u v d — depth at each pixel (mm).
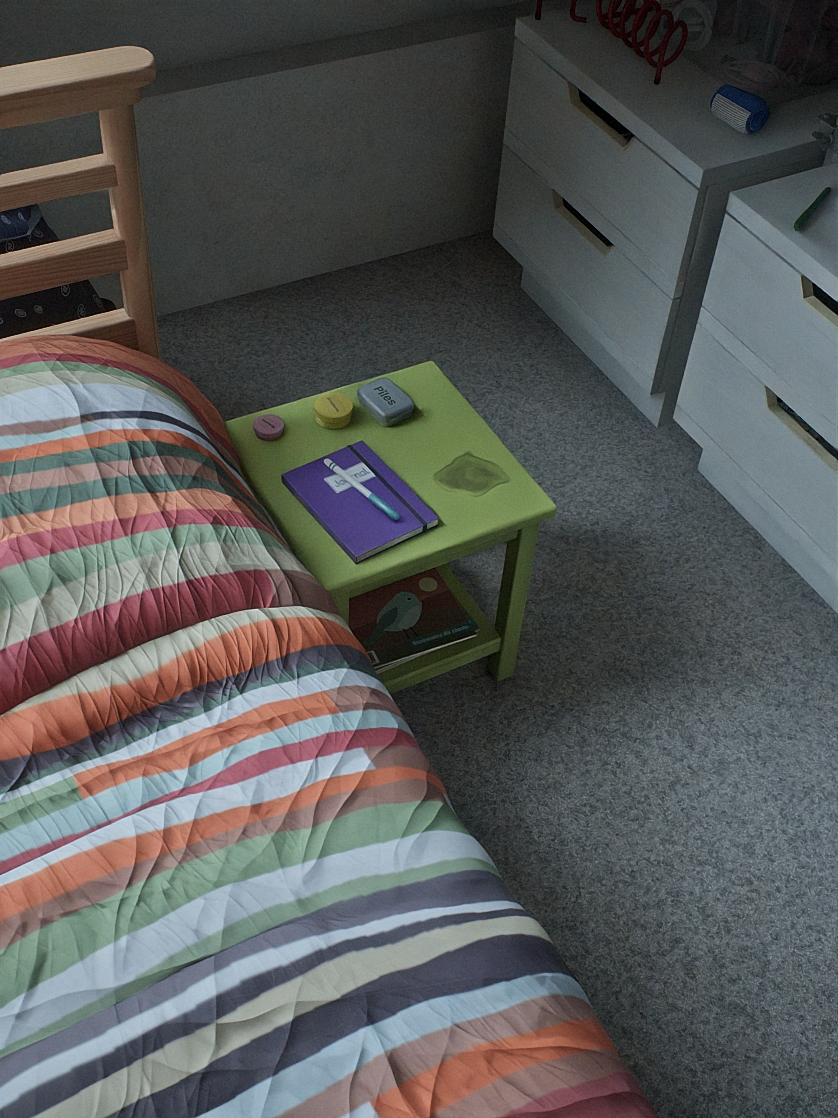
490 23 2562
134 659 1316
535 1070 1090
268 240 2620
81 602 1306
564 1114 1066
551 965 1182
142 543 1353
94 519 1355
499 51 2587
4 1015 1100
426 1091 1075
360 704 1347
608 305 2363
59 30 2095
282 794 1252
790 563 2241
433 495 1769
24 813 1228
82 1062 1065
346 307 2669
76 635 1296
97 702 1285
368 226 2720
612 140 2195
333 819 1238
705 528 2292
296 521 1720
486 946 1158
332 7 2357
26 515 1336
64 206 2352
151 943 1146
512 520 1745
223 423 1747
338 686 1352
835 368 1897
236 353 2548
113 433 1424
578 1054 1114
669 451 2425
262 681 1337
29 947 1133
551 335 2645
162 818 1226
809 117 2146
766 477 2118
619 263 2291
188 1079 1068
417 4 2471
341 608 1708
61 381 1450
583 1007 1172
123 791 1248
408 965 1142
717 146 2065
